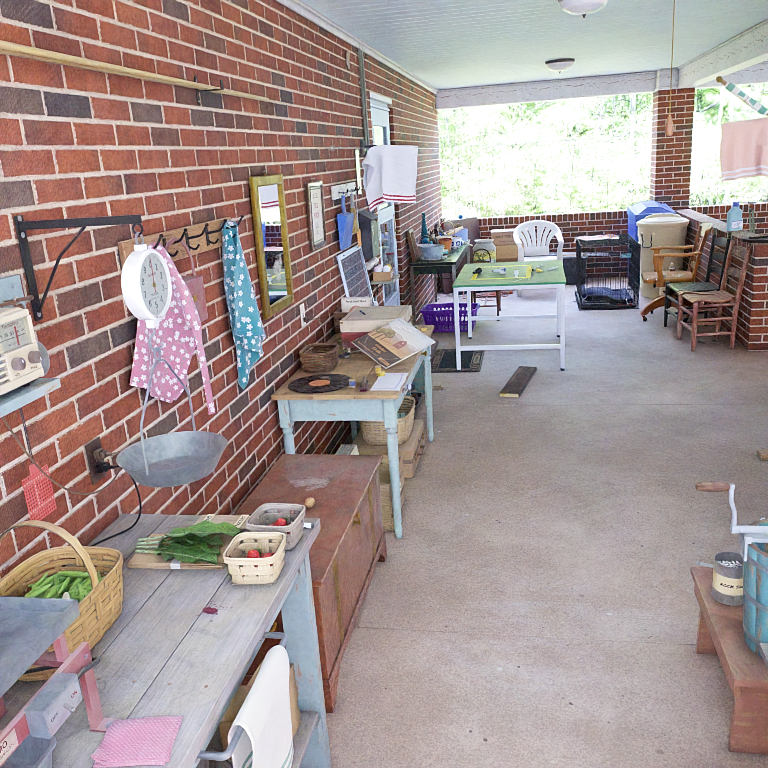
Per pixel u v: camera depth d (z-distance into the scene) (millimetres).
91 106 2073
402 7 4258
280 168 3650
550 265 6712
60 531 1531
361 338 3954
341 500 2880
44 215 1863
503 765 2225
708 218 8207
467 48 6121
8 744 1114
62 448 1922
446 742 2328
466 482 4153
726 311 6935
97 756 1256
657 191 9471
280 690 1581
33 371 1465
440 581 3208
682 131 9219
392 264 5823
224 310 2954
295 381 3613
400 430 4266
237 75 3114
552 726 2362
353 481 3043
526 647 2744
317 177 4280
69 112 1969
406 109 7468
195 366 2693
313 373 3749
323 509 2815
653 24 5543
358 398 3360
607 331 7258
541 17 4907
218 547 1919
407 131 7514
